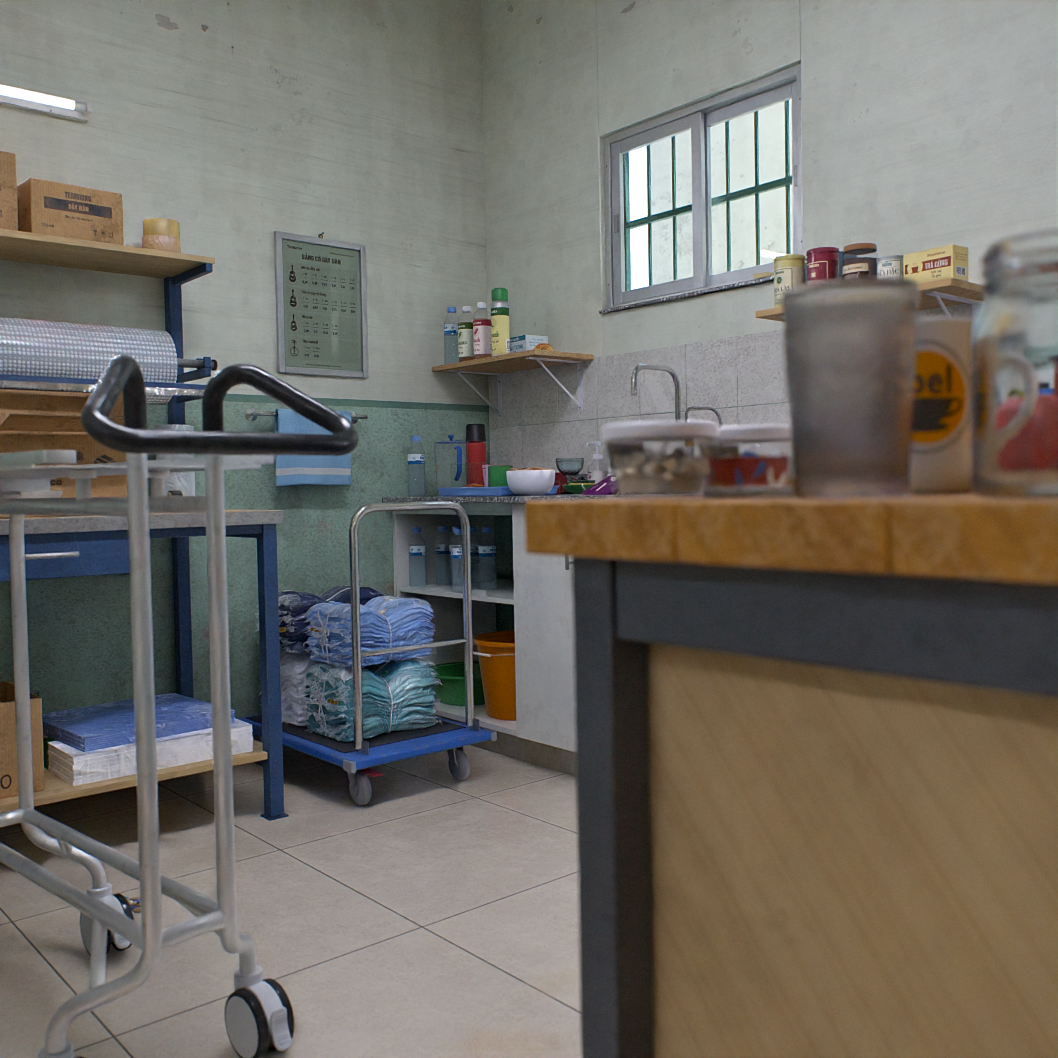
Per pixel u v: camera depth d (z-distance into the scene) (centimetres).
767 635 64.2
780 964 68.9
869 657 58.9
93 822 274.0
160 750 259.0
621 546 70.0
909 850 61.5
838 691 64.8
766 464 81.0
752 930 70.5
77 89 299.7
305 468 339.6
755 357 304.0
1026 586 52.1
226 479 330.8
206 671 327.1
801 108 289.6
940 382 70.6
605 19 345.8
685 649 74.2
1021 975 56.7
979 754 58.0
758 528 61.4
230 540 331.9
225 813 145.9
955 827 59.3
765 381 301.6
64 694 299.2
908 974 61.8
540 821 267.8
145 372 279.2
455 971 185.8
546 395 374.3
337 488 357.2
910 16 264.1
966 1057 59.2
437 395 384.4
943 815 59.8
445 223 385.9
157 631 316.8
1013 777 56.6
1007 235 247.5
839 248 281.9
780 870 68.6
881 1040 63.3
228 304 330.6
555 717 305.4
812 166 287.4
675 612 69.9
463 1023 167.7
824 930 66.2
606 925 75.4
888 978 62.8
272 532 272.8
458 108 389.3
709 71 313.5
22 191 270.6
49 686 296.5
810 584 61.7
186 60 320.7
